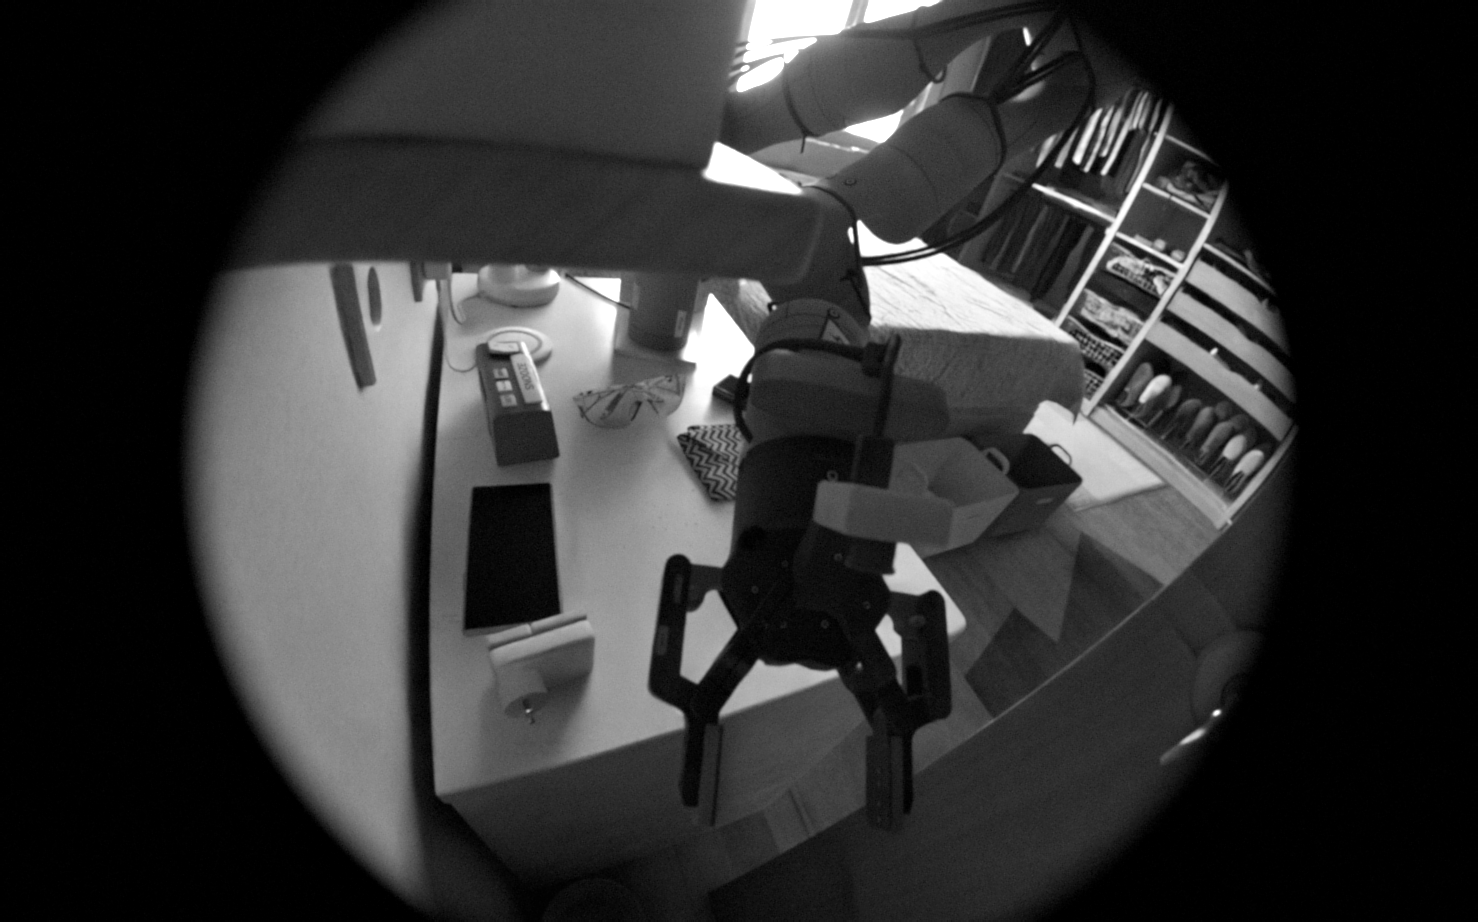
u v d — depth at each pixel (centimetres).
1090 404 292.2
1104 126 258.1
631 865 81.1
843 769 103.2
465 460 47.1
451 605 35.6
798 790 97.9
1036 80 29.3
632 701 33.7
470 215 8.2
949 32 34.4
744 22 237.8
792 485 22.0
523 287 72.1
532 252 9.1
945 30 33.7
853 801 98.2
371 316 30.6
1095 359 290.3
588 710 32.4
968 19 32.2
